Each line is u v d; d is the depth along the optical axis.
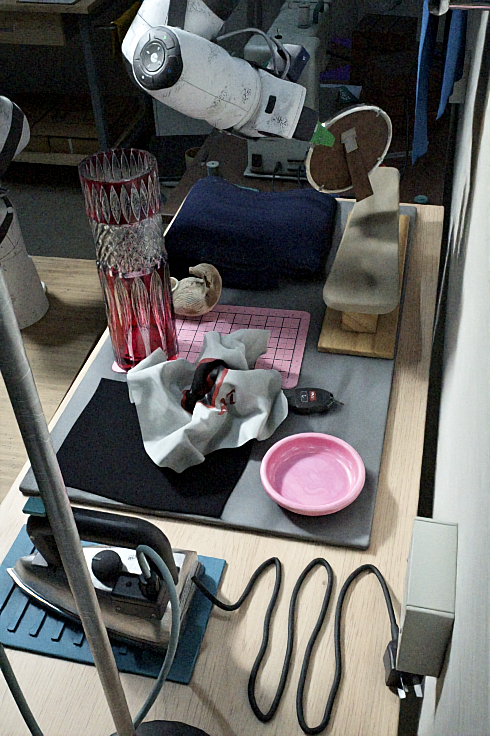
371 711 0.740
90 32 2.844
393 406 1.058
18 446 1.218
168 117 3.152
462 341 0.818
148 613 0.747
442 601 0.553
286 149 1.727
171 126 3.175
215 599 0.811
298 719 0.732
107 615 0.778
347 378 1.087
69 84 3.667
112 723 0.741
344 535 0.883
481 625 0.408
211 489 0.940
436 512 0.888
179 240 1.264
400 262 1.283
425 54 0.941
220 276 1.177
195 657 0.785
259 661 0.778
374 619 0.814
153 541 0.738
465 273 0.912
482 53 1.174
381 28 2.109
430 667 0.591
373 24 2.137
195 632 0.805
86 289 1.542
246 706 0.749
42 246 3.047
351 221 1.227
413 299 1.243
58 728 0.740
